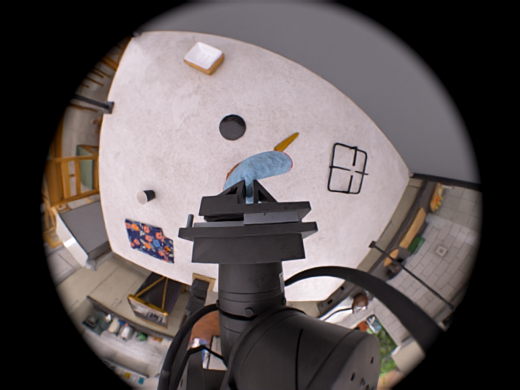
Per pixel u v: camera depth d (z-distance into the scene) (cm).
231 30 17.5
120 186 35.3
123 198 37.4
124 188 36.0
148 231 42.9
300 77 29.1
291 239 7.4
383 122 32.5
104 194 34.8
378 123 34.9
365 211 53.1
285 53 23.9
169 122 30.7
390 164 44.4
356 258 67.2
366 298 66.1
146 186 37.6
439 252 42.8
